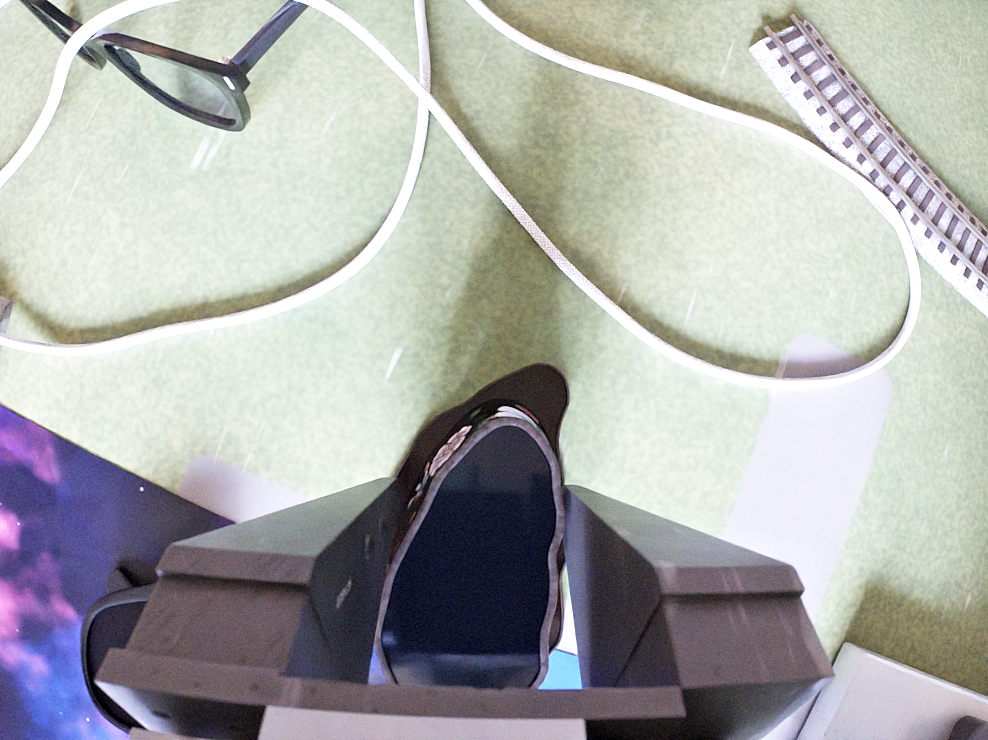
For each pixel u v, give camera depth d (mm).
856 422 206
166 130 192
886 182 208
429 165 199
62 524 181
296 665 71
